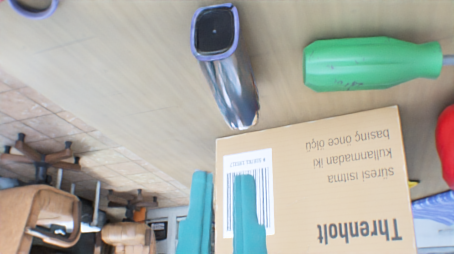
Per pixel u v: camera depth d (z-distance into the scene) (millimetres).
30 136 3022
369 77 262
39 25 263
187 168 543
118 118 396
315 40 278
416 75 266
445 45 284
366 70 260
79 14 253
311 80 269
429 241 2285
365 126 375
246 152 422
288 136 406
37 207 2817
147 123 407
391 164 357
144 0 242
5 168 3739
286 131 409
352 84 266
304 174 389
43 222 3326
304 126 402
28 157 3080
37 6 246
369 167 364
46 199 2905
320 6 247
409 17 256
